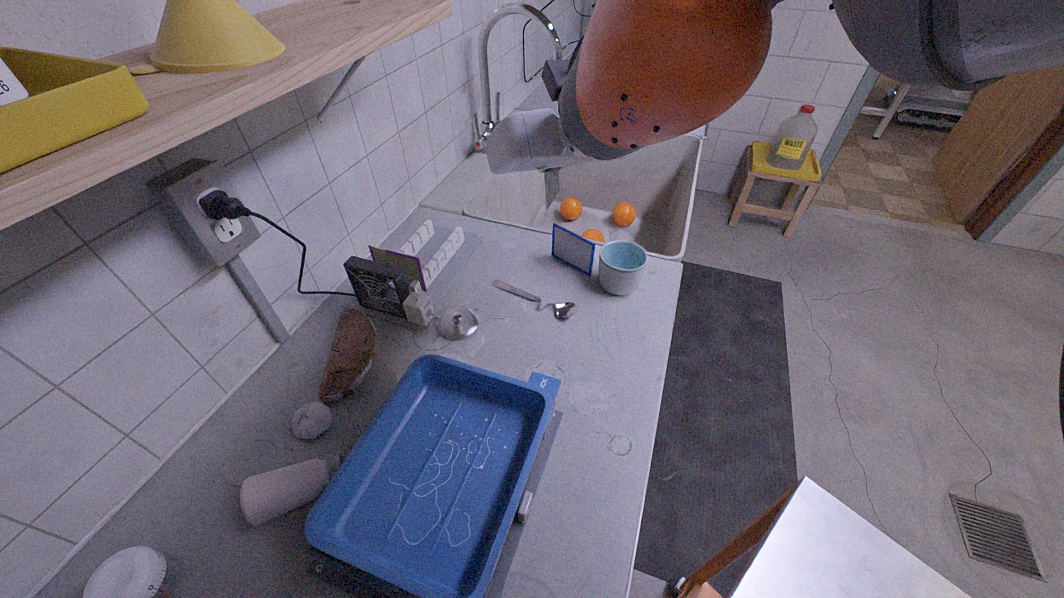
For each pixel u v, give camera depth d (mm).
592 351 694
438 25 902
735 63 263
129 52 418
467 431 548
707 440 1529
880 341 1863
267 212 620
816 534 584
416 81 878
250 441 581
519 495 450
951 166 2756
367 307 749
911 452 1503
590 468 557
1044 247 2298
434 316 715
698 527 1323
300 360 678
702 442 1523
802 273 2181
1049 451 1506
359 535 461
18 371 402
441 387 595
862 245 2350
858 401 1649
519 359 682
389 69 792
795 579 546
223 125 529
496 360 680
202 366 581
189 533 499
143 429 526
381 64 769
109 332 466
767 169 2194
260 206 606
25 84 339
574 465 560
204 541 493
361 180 794
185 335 548
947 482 1428
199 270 545
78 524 482
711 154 2574
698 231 2433
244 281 597
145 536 496
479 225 940
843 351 1823
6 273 378
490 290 794
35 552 449
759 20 259
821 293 2077
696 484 1417
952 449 1511
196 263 539
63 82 325
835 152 2325
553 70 478
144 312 495
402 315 730
